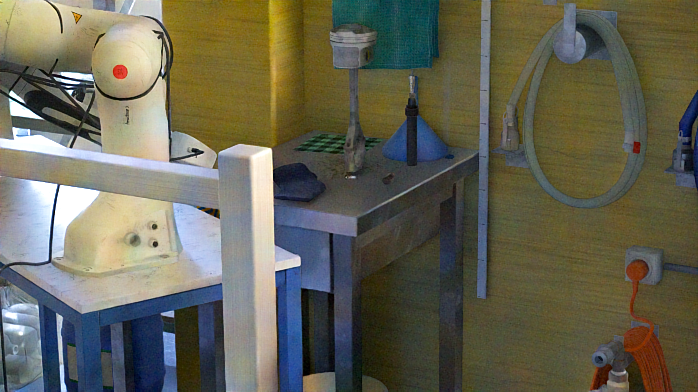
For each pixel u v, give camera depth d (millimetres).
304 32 3696
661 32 3288
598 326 3519
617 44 3339
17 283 2745
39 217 2984
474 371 3699
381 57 3521
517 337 3623
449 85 3550
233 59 3650
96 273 2655
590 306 3516
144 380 4026
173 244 2743
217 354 3373
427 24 3446
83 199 3094
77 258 2693
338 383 3232
